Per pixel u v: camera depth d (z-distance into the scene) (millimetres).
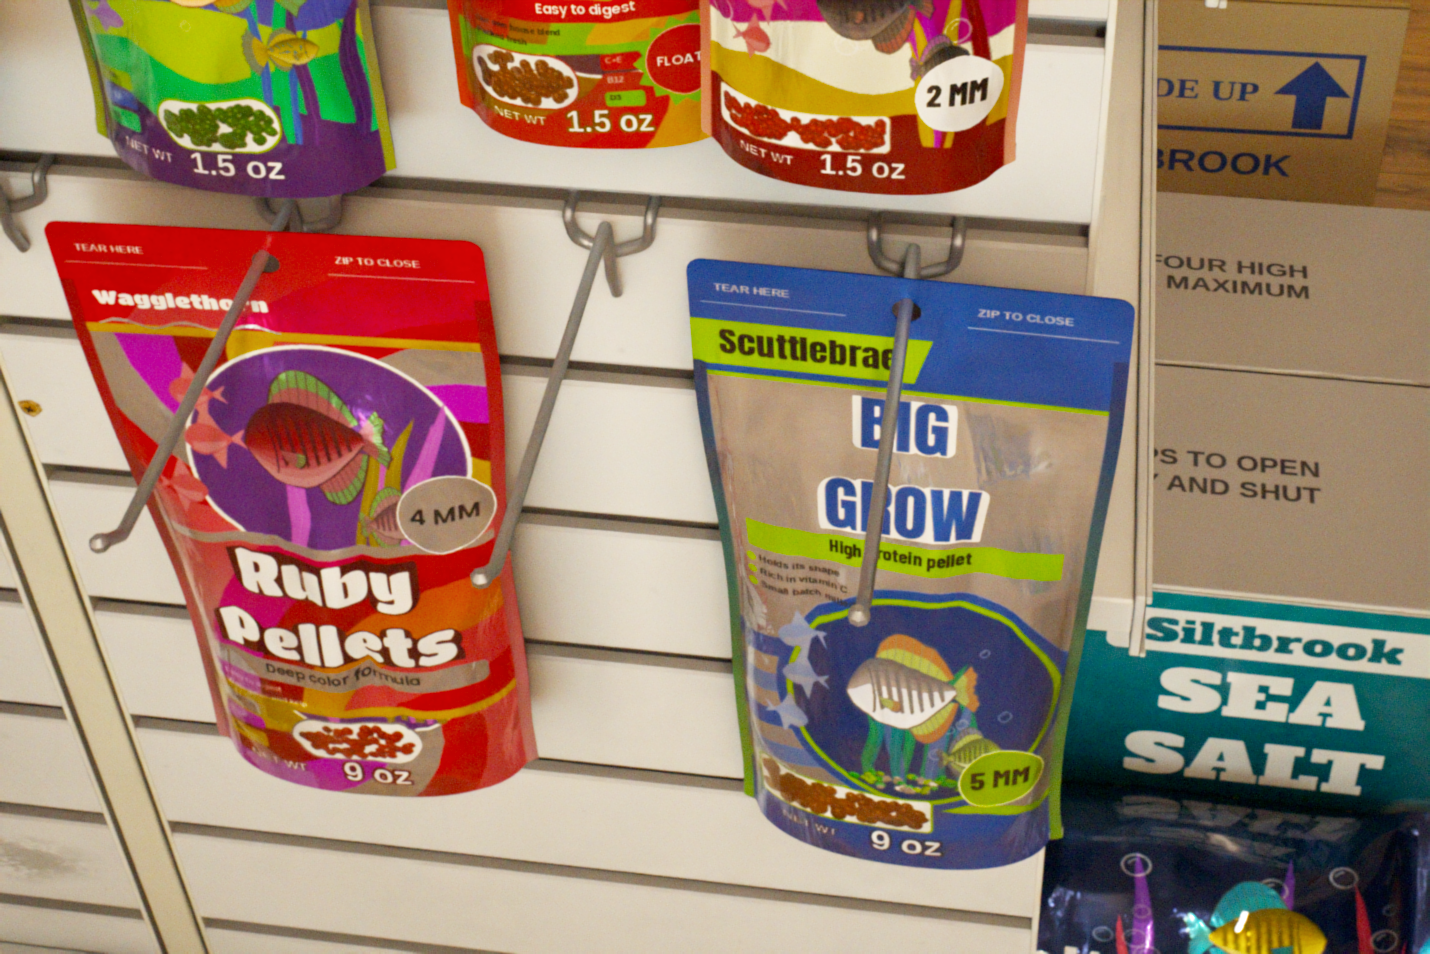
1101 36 635
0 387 787
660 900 939
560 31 595
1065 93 634
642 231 693
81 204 723
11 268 747
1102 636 1036
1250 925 1023
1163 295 1149
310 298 687
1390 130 1863
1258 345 1117
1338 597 997
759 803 821
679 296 709
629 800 895
